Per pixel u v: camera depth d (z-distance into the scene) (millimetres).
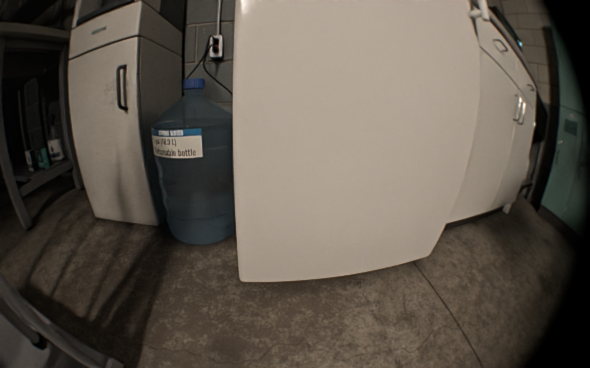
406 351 209
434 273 387
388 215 338
